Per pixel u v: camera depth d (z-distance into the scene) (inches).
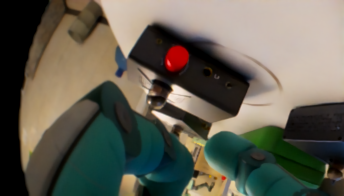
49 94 38.87
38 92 35.05
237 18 5.75
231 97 8.49
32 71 29.44
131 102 53.17
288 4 4.85
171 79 7.05
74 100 44.63
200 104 8.51
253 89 9.97
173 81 7.11
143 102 54.16
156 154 2.31
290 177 3.55
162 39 6.79
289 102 10.21
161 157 2.51
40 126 35.07
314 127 9.04
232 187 151.10
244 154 3.88
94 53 49.53
